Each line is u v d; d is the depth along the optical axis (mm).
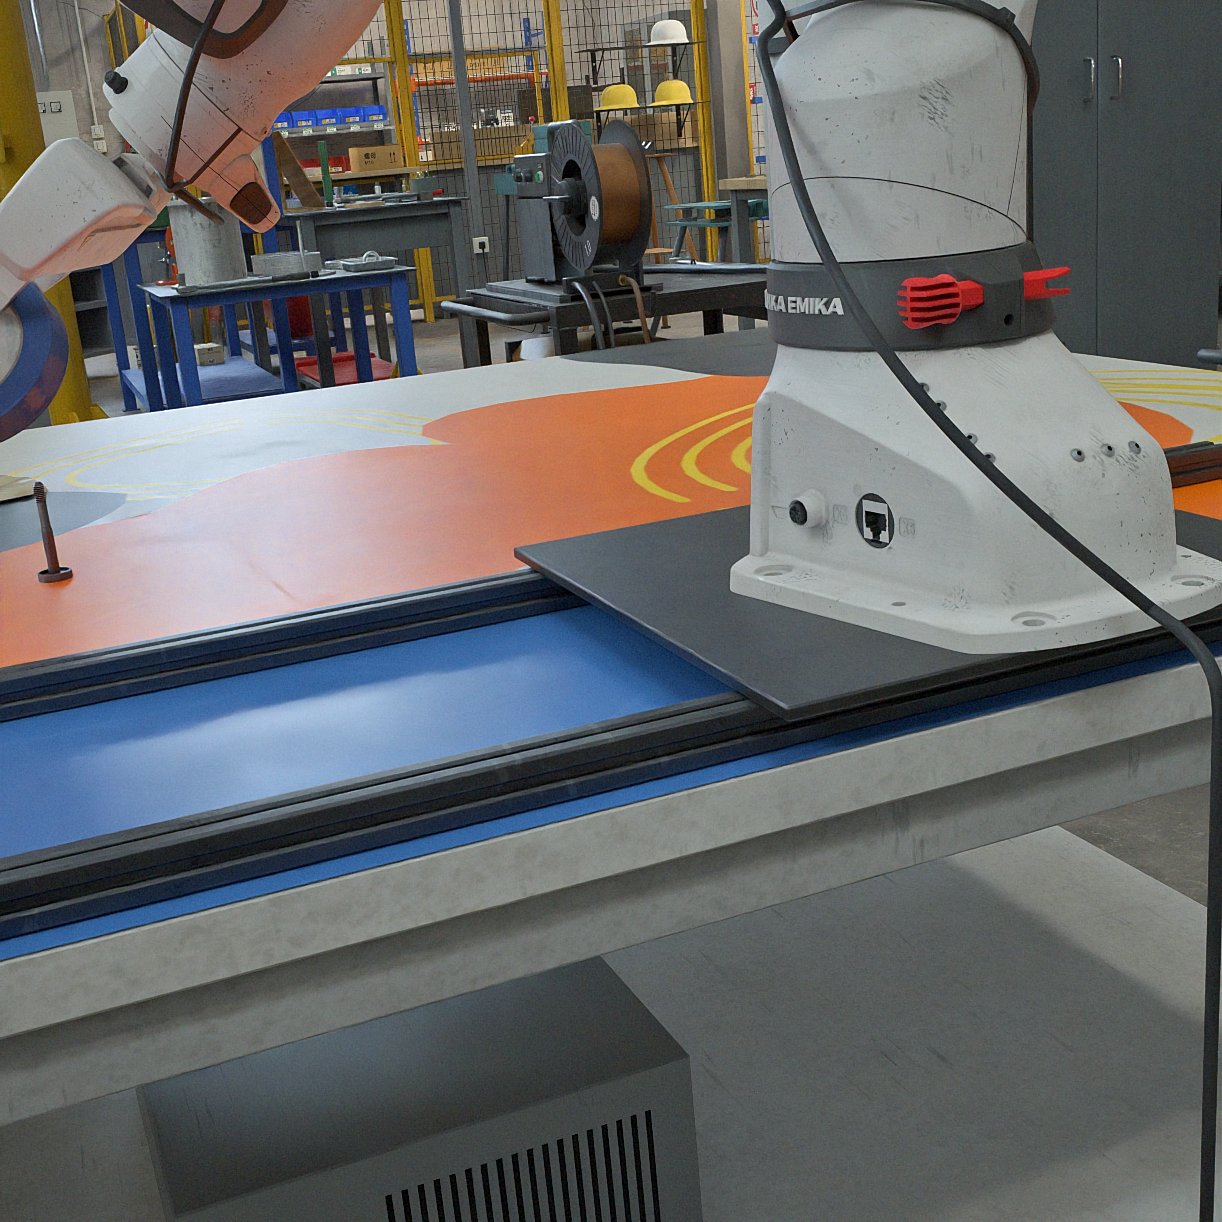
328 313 9382
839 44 643
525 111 9779
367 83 12609
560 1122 971
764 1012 1319
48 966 487
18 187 890
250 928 510
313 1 923
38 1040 502
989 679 620
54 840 566
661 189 9962
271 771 613
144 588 911
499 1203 967
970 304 635
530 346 3437
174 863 511
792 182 625
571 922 568
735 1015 1318
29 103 4876
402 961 545
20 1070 502
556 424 1335
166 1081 1019
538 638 751
